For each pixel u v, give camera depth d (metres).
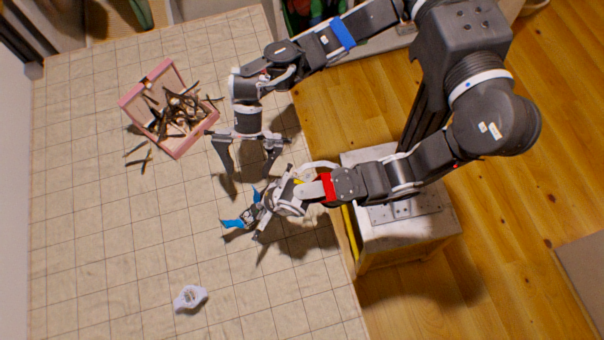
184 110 1.038
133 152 1.031
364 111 1.992
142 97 0.956
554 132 1.894
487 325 1.555
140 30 1.705
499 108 0.558
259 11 1.218
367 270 1.667
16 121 1.027
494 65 0.597
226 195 0.969
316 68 0.780
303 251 0.903
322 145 1.924
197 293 0.817
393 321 1.579
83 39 1.711
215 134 0.788
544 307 1.572
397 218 1.260
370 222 1.269
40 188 1.001
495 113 0.561
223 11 2.121
